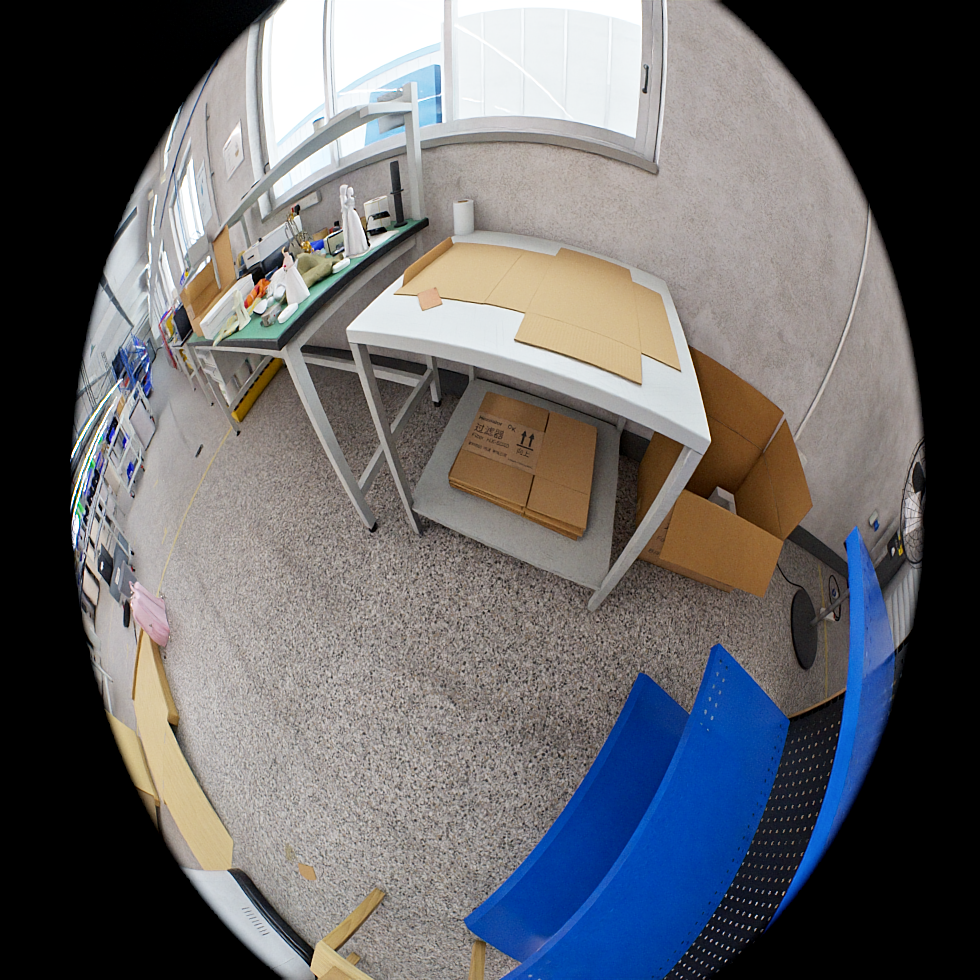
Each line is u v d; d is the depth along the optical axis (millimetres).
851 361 320
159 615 625
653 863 239
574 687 857
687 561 790
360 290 1264
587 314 535
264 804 488
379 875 480
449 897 471
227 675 724
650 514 563
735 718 348
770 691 688
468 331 494
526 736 782
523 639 945
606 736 763
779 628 824
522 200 779
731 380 793
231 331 552
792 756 207
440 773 714
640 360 461
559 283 611
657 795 325
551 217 788
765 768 255
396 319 532
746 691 369
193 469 1335
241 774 513
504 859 563
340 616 955
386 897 432
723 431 933
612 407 430
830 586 827
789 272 419
